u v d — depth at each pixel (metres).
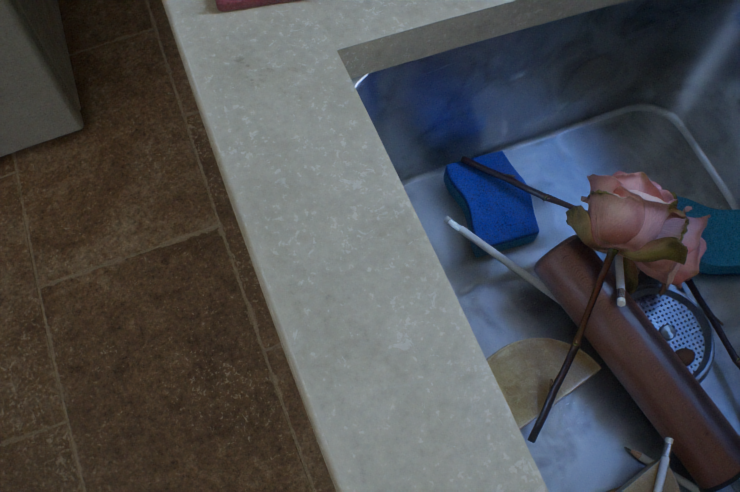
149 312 1.360
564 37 0.598
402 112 0.606
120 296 1.373
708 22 0.641
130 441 1.252
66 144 1.523
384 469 0.374
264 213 0.439
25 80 1.292
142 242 1.424
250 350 1.333
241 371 1.315
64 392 1.287
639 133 0.744
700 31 0.653
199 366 1.317
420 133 0.647
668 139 0.742
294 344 0.403
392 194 0.446
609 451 0.600
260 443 1.258
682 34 0.661
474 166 0.681
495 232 0.659
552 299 0.660
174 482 1.224
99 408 1.276
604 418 0.612
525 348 0.611
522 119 0.695
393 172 0.453
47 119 1.413
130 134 1.537
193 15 0.508
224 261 1.410
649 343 0.571
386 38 0.505
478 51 0.571
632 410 0.615
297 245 0.430
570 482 0.588
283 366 1.321
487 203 0.672
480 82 0.611
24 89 1.312
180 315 1.359
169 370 1.312
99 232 1.432
